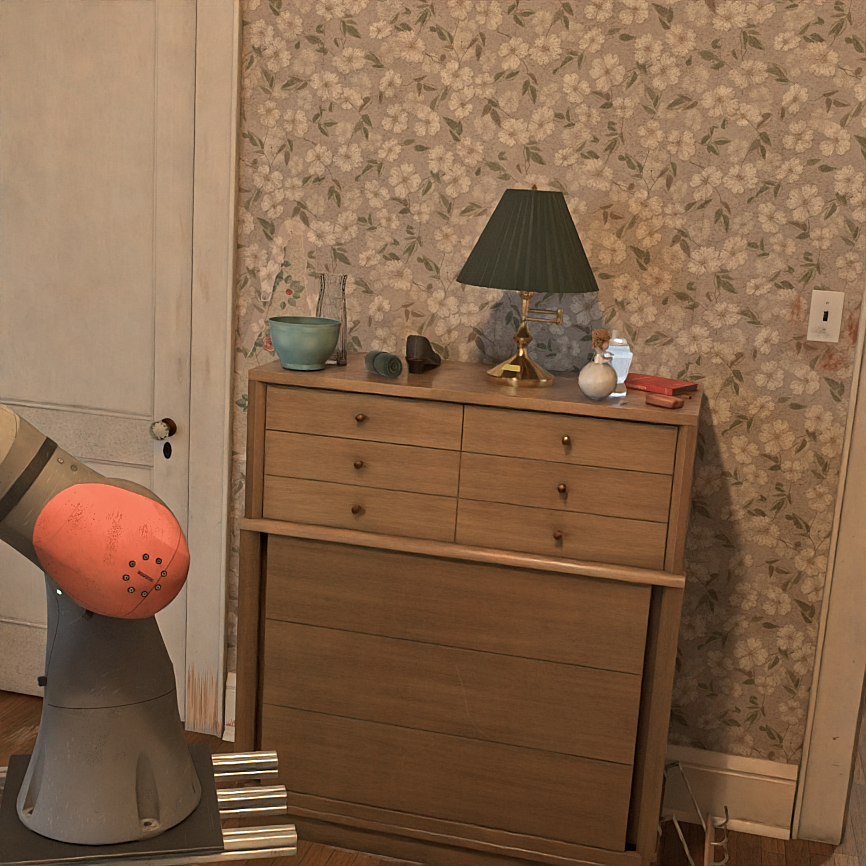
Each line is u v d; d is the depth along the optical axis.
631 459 2.470
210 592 3.235
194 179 3.024
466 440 2.549
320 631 2.703
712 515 2.883
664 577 2.476
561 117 2.793
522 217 2.531
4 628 3.444
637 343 2.849
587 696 2.576
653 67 2.723
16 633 3.437
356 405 2.595
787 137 2.682
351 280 2.993
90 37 3.052
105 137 3.094
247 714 2.790
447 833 2.715
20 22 3.091
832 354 2.744
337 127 2.928
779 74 2.661
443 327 2.958
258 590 2.736
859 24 2.603
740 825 2.982
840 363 2.744
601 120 2.773
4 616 3.449
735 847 2.906
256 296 3.062
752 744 2.966
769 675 2.922
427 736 2.687
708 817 2.963
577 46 2.755
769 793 2.958
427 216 2.915
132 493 1.493
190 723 3.328
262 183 3.002
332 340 2.641
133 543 1.445
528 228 2.523
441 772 2.695
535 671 2.595
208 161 3.005
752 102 2.686
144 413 3.216
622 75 2.743
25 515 1.415
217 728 3.300
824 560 2.838
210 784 1.687
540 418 2.500
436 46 2.833
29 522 1.417
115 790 1.528
